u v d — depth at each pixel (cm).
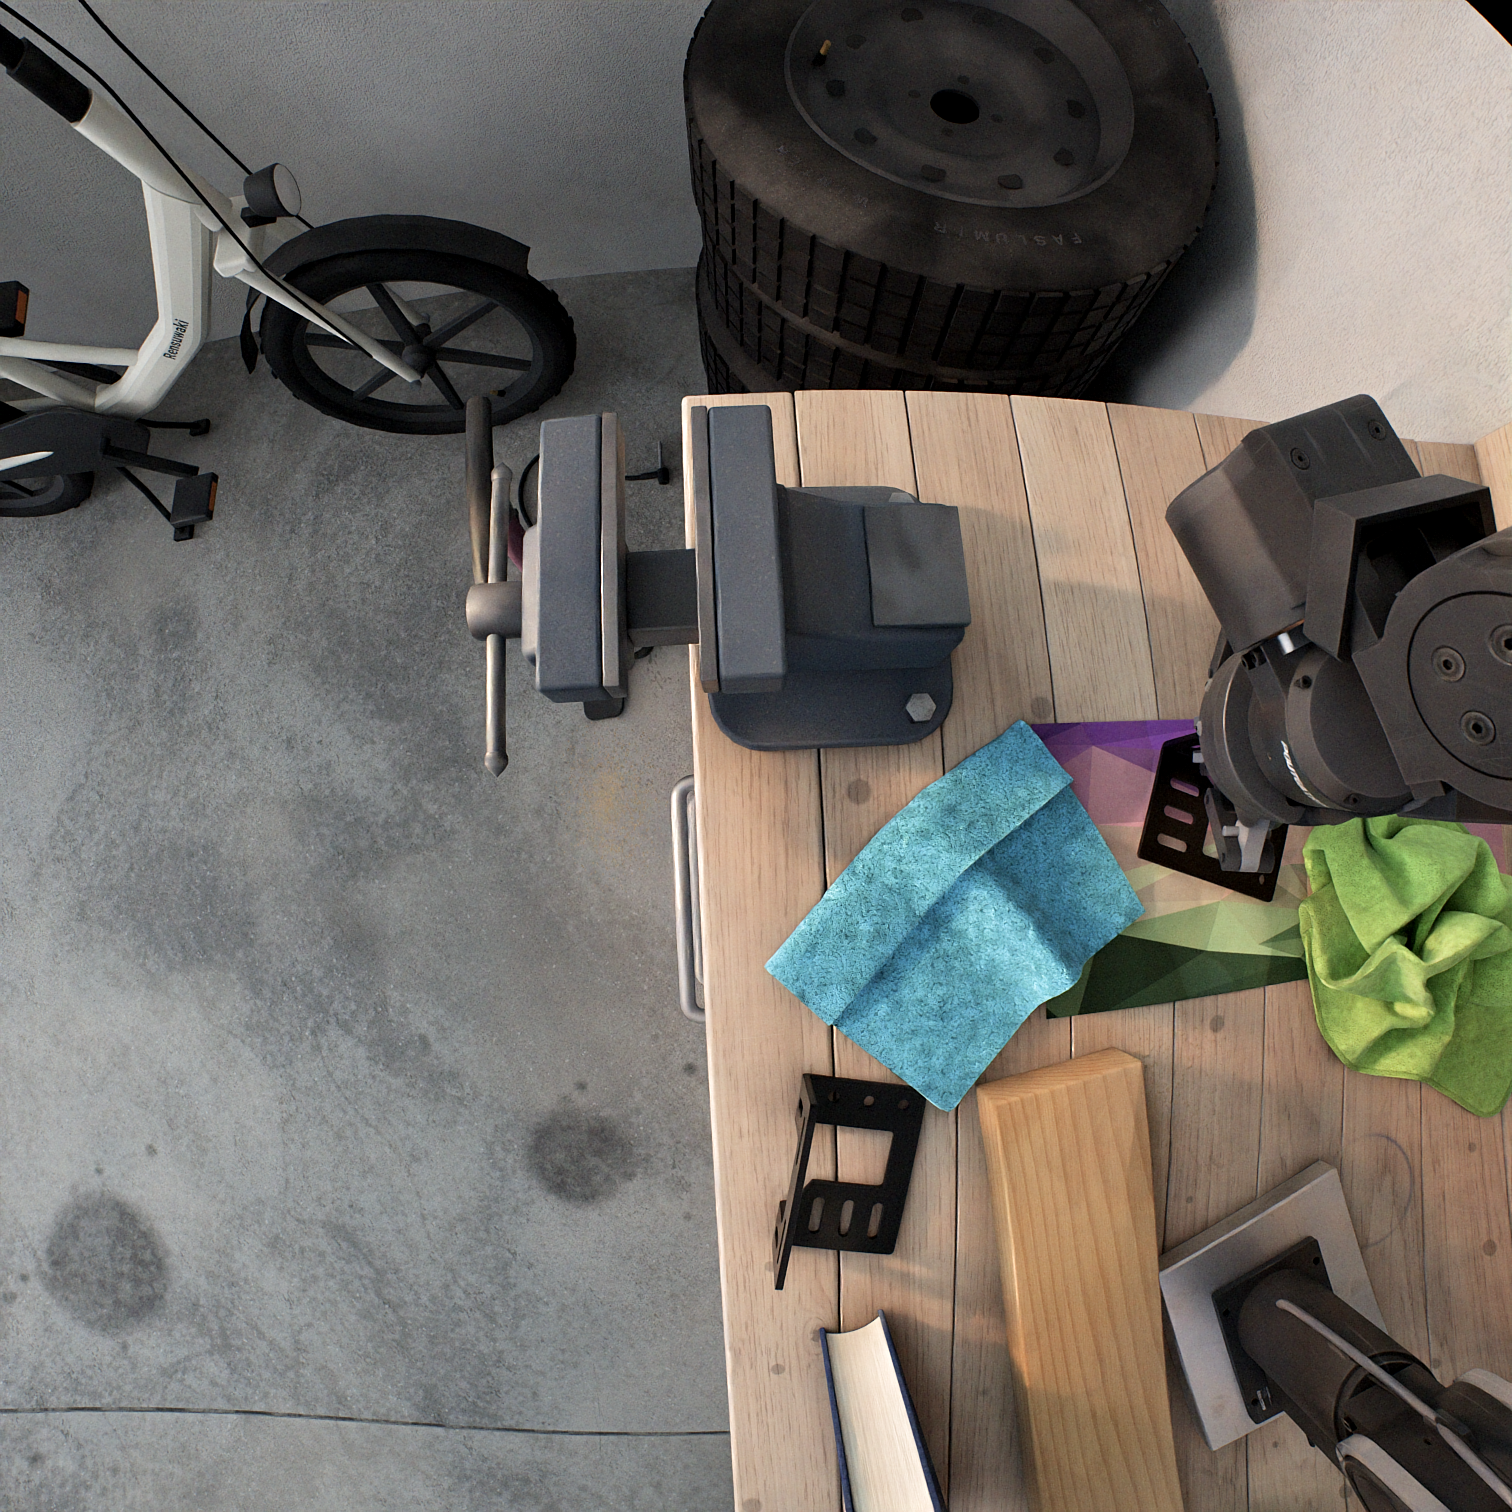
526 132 104.2
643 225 129.8
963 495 45.3
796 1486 39.9
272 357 103.1
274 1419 122.8
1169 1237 41.4
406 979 131.1
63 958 130.9
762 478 32.1
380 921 132.0
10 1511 120.9
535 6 84.0
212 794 133.9
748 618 31.5
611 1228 127.3
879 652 38.5
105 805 133.6
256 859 132.8
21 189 101.8
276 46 85.8
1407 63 51.4
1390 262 54.7
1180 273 86.2
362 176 108.1
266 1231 126.5
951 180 69.1
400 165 107.1
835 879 43.4
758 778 43.8
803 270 72.4
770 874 43.4
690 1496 122.0
